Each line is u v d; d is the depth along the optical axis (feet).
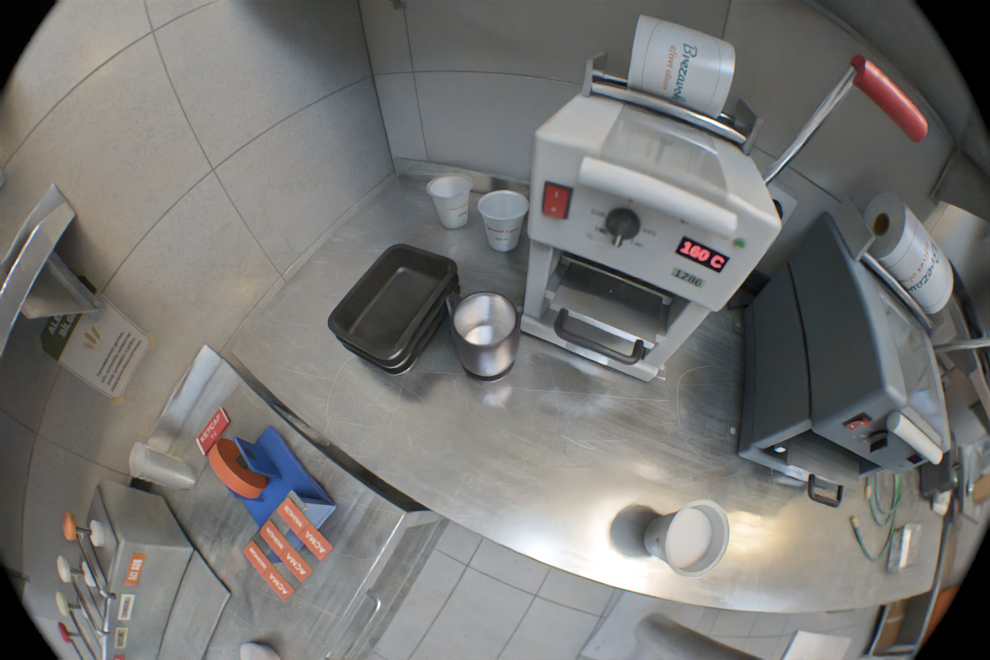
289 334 1.723
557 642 2.581
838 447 0.835
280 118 1.414
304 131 1.633
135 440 1.037
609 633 2.540
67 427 0.516
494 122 1.883
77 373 0.614
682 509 0.872
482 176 2.237
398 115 2.130
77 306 0.510
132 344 0.989
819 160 0.873
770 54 0.660
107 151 0.504
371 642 2.317
